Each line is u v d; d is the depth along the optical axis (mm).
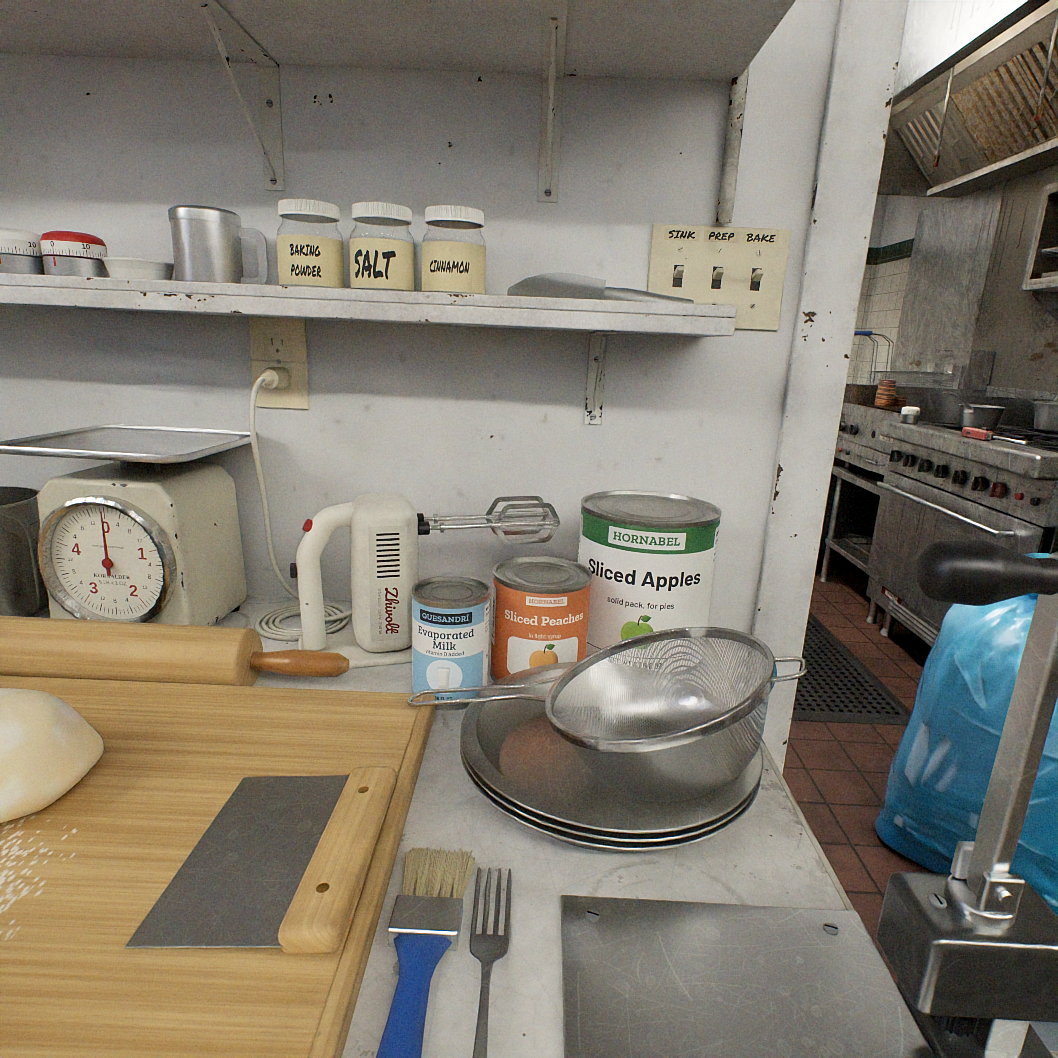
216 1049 324
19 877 419
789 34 746
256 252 819
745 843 507
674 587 727
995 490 2078
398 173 792
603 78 761
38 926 385
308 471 889
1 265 742
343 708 623
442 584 698
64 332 850
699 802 528
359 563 723
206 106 779
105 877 422
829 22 742
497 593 703
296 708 620
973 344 3473
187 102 778
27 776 456
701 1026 364
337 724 597
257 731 582
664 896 455
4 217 816
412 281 759
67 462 894
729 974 395
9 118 787
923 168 3536
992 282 3347
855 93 748
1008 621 1389
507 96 768
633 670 618
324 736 579
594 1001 375
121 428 874
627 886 462
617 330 704
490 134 779
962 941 320
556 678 588
